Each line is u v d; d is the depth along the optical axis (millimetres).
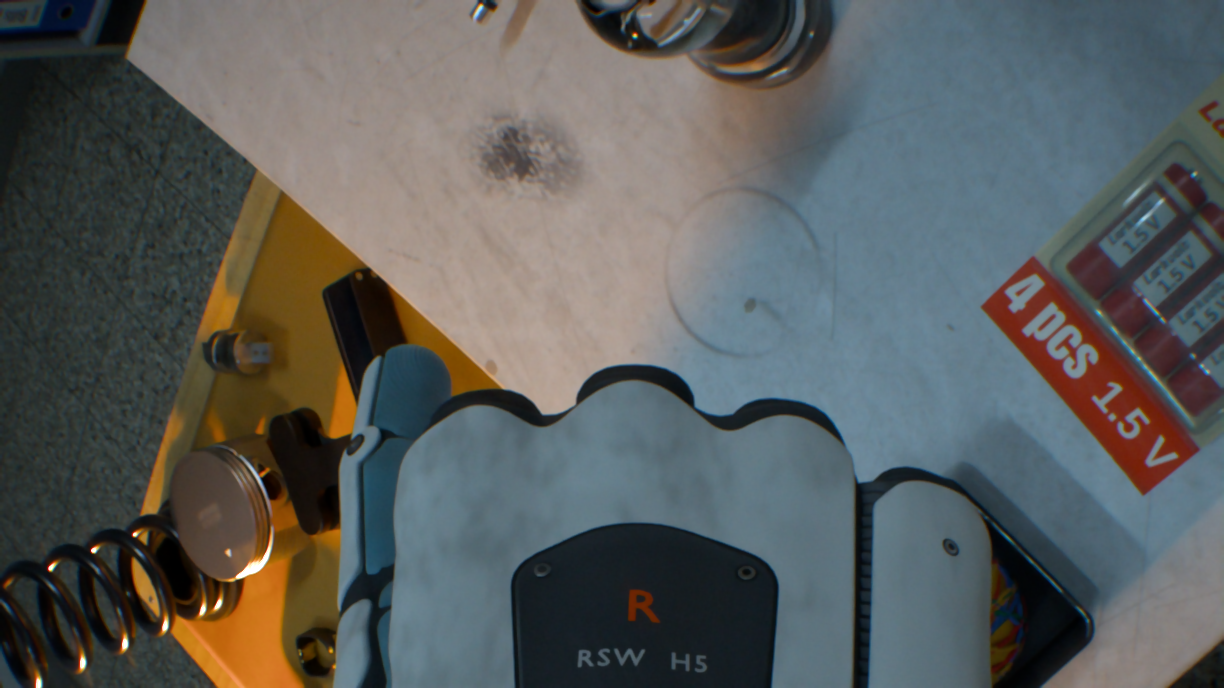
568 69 340
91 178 1842
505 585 116
